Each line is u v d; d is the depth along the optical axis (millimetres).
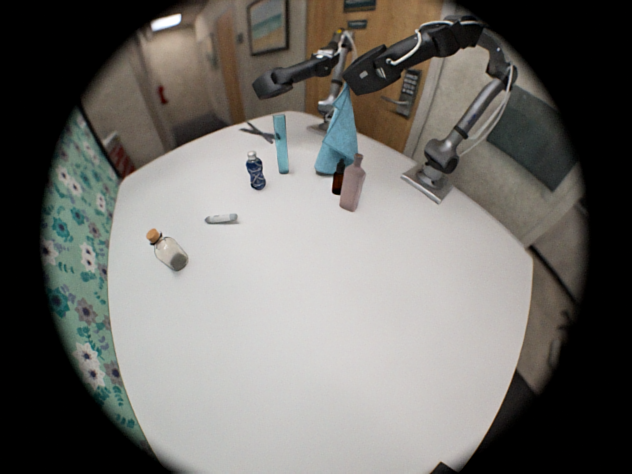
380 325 287
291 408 202
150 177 565
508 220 545
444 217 456
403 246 390
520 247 399
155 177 561
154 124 1142
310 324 288
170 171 579
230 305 299
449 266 359
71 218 209
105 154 441
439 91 524
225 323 278
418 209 469
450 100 513
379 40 541
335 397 215
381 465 135
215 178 532
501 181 510
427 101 589
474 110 319
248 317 289
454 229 430
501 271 346
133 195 497
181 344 244
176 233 392
